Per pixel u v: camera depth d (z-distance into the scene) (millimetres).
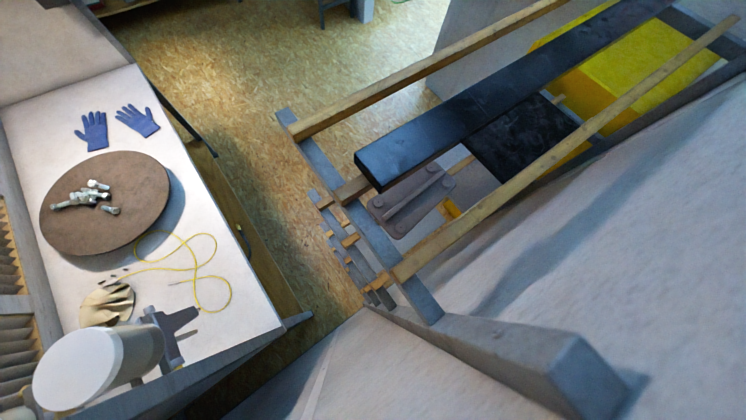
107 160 930
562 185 695
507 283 317
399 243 826
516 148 652
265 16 2589
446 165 951
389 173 275
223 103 2140
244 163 1936
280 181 1896
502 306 268
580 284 207
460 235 276
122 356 335
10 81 1020
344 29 2588
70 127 1050
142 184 903
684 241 172
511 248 456
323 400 397
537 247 364
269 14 2605
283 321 899
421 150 288
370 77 2356
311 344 1504
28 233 863
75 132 1034
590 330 156
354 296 1620
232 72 2277
